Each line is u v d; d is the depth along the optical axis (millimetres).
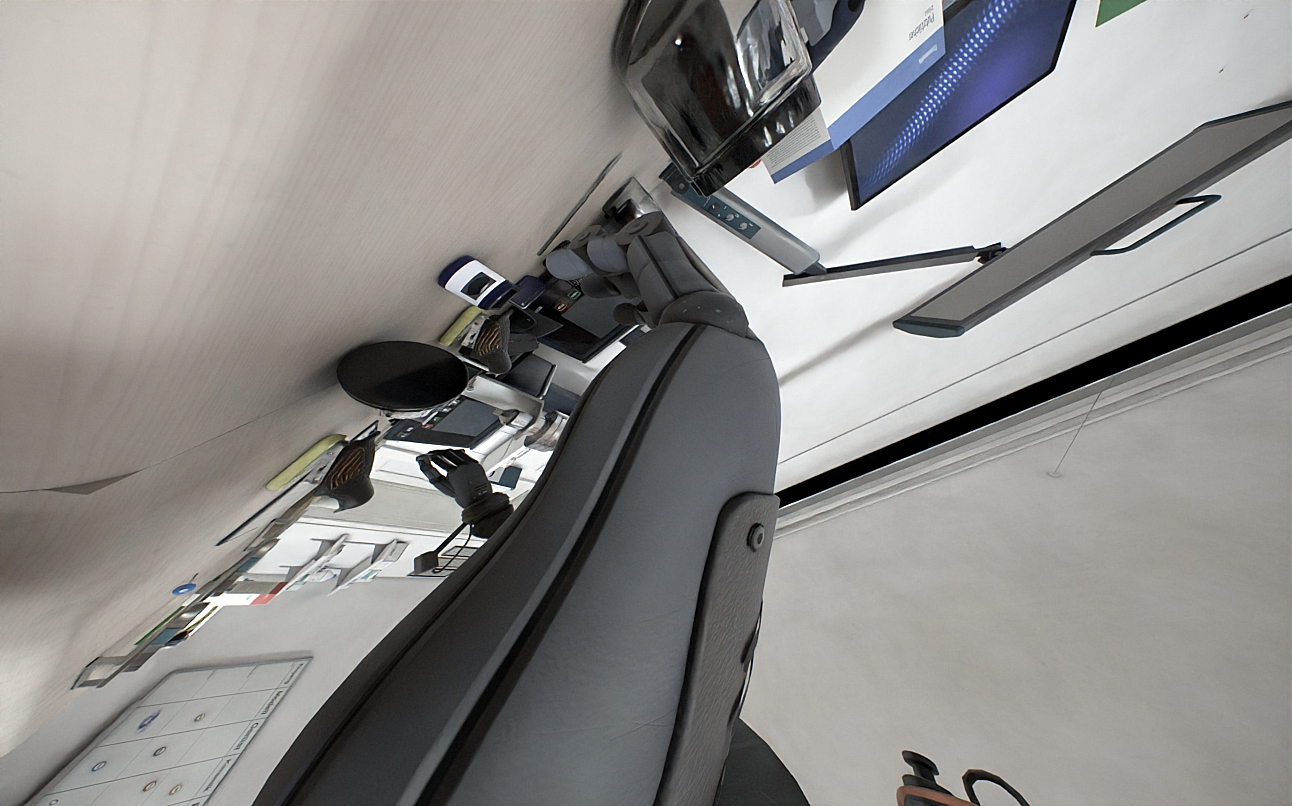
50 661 205
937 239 1013
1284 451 998
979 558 1264
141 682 1439
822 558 1627
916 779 355
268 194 56
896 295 1160
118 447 85
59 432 72
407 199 86
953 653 1137
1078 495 1213
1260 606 857
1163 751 808
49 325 55
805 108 102
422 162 78
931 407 1775
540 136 113
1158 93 806
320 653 1854
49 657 197
